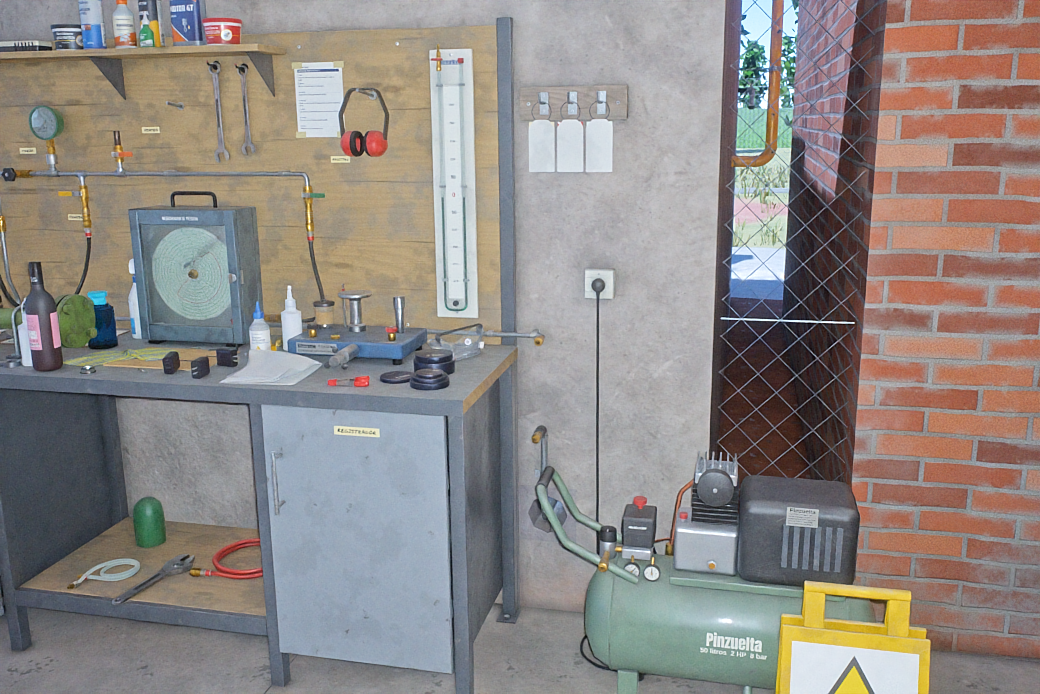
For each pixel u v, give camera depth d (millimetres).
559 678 2614
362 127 2740
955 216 2457
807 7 5726
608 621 2324
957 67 2378
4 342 2885
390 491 2354
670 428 2763
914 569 2689
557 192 2684
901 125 2438
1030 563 2611
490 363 2578
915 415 2593
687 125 2560
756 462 4234
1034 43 2327
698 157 2573
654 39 2530
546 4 2575
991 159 2407
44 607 2722
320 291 2827
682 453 2771
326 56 2718
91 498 3107
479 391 2382
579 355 2777
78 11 2901
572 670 2651
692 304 2666
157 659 2731
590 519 2518
